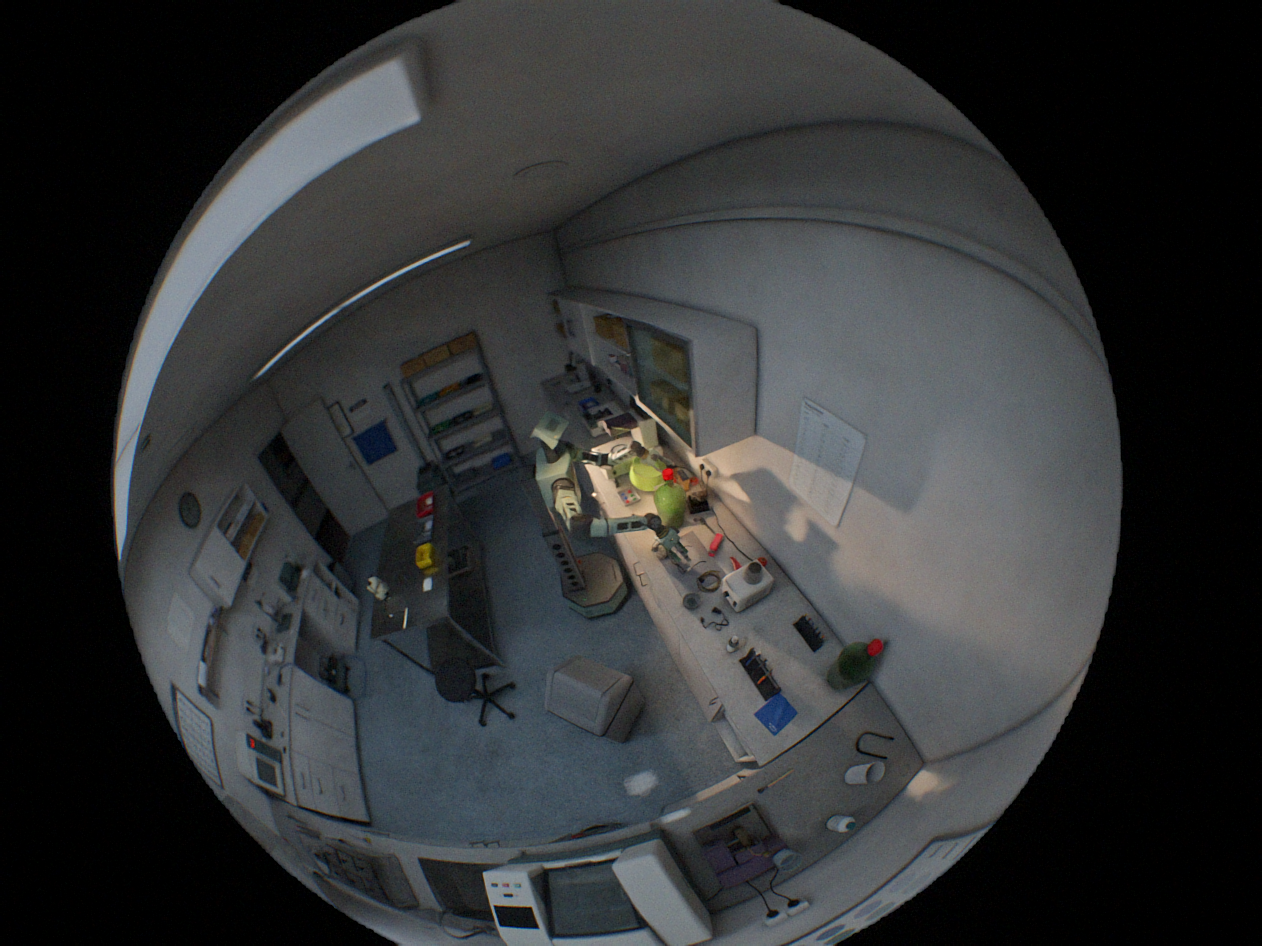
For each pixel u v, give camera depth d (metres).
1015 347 0.199
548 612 2.602
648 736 1.708
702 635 1.367
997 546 0.362
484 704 1.903
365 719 1.764
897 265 0.429
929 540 0.623
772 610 1.373
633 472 2.116
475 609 2.476
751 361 1.163
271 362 1.437
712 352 1.082
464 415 3.765
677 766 1.502
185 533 0.648
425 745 1.666
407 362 2.971
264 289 0.417
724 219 0.883
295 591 1.882
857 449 0.848
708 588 1.549
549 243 3.008
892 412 0.665
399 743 1.641
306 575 2.037
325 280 0.859
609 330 1.971
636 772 1.512
